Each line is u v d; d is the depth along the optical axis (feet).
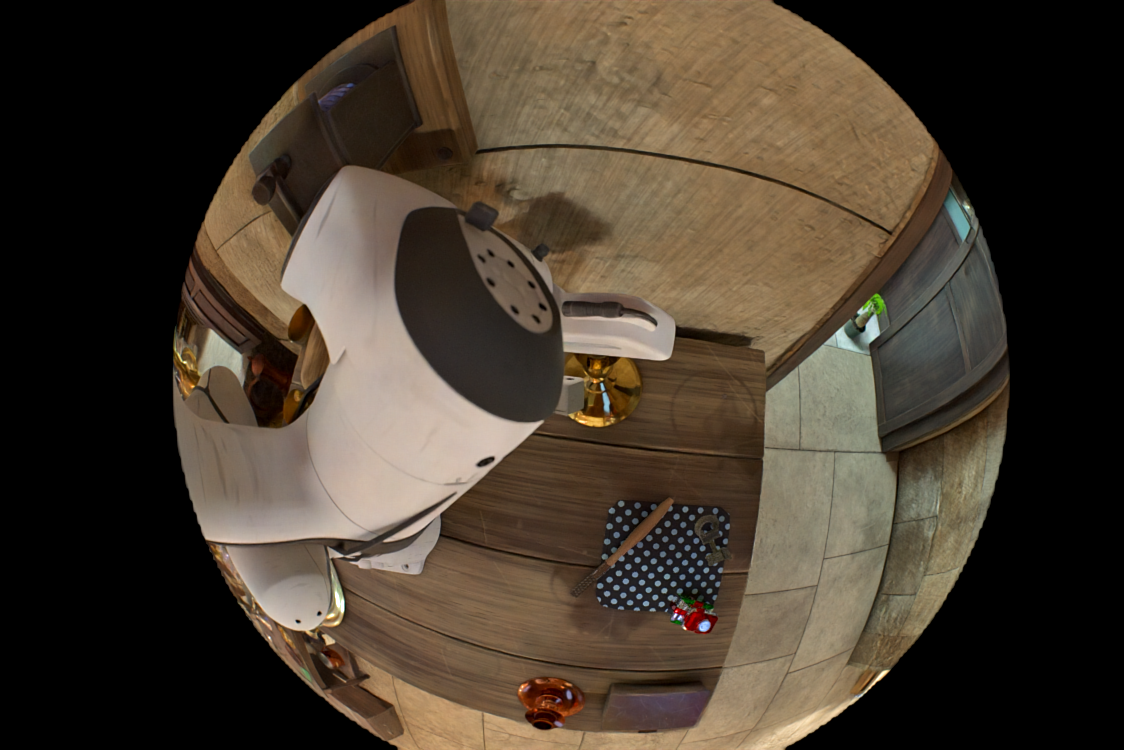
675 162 0.935
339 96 0.414
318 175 0.497
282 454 0.406
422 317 0.344
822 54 0.320
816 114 0.573
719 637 1.302
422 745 2.256
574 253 1.428
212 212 0.612
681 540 1.483
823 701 2.470
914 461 3.650
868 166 0.642
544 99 0.759
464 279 0.372
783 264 1.238
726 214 1.083
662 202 1.094
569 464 1.616
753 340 1.868
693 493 1.557
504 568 1.460
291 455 0.426
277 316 2.400
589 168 1.011
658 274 1.475
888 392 4.153
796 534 3.954
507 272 0.471
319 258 0.366
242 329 2.844
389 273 0.372
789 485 4.187
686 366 1.753
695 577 1.420
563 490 1.579
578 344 1.028
